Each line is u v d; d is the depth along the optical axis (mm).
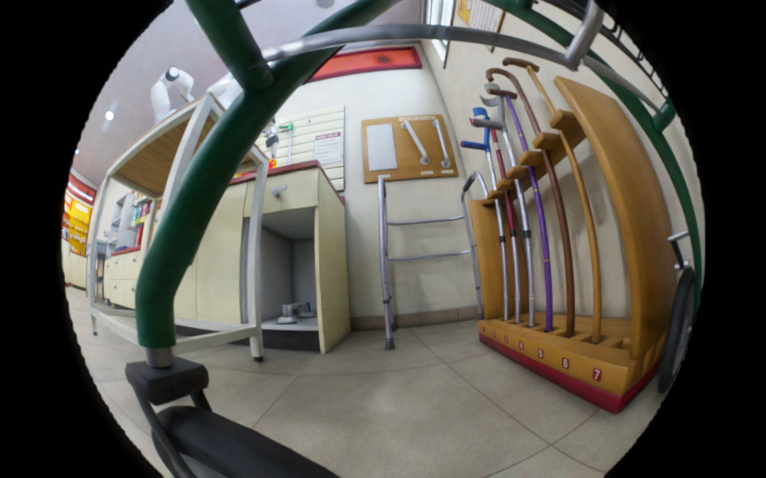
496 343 603
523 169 573
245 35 54
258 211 758
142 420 116
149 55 800
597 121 217
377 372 568
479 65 873
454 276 1319
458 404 338
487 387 381
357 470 183
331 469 182
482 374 455
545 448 147
